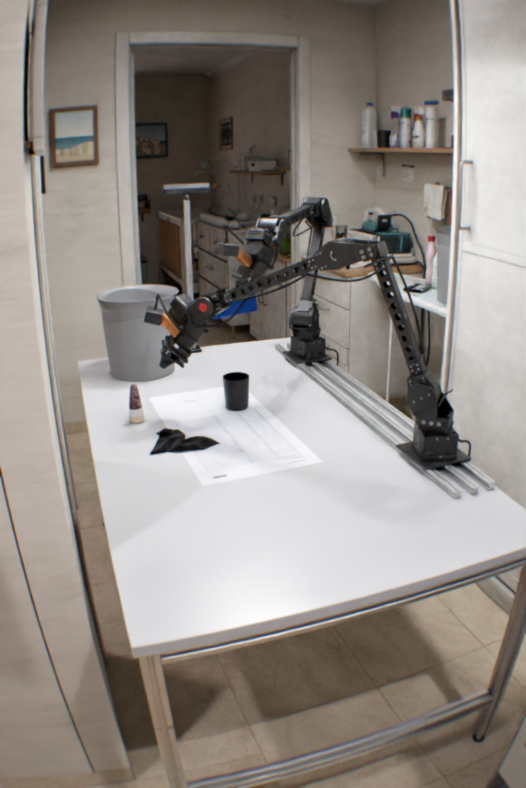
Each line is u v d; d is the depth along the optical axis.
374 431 1.697
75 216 3.020
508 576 1.949
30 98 1.199
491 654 1.793
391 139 3.075
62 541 1.067
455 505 1.332
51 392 1.450
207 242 5.315
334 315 3.254
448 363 2.153
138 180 6.614
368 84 3.316
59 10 2.590
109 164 2.991
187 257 2.267
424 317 3.291
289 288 3.977
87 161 2.916
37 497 1.023
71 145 2.862
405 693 1.668
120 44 2.769
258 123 5.215
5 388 0.943
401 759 1.429
